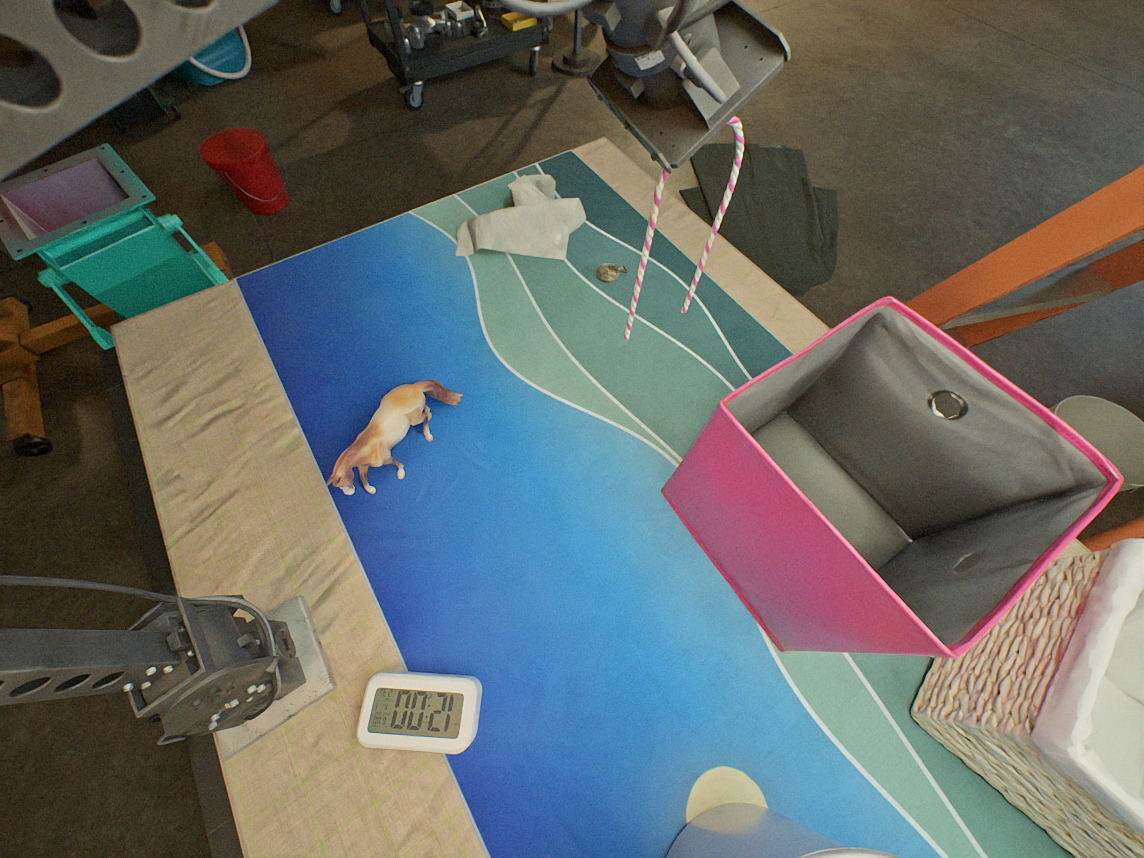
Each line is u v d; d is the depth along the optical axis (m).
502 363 0.790
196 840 1.124
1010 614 0.527
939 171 2.482
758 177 2.400
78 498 1.526
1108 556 0.468
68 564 1.425
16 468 1.571
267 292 0.855
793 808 0.510
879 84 2.905
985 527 0.500
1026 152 2.584
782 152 2.521
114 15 0.142
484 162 2.438
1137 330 1.971
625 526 0.658
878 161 2.514
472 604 0.604
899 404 0.560
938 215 2.307
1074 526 0.390
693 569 0.632
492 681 0.563
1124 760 0.521
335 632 0.586
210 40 0.140
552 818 0.502
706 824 0.465
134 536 1.470
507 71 2.888
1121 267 0.896
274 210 2.203
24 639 0.282
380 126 2.576
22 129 0.127
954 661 0.545
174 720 0.396
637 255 0.922
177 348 0.792
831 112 2.739
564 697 0.556
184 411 0.733
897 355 0.534
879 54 3.092
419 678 0.524
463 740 0.495
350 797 0.508
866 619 0.396
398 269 0.890
